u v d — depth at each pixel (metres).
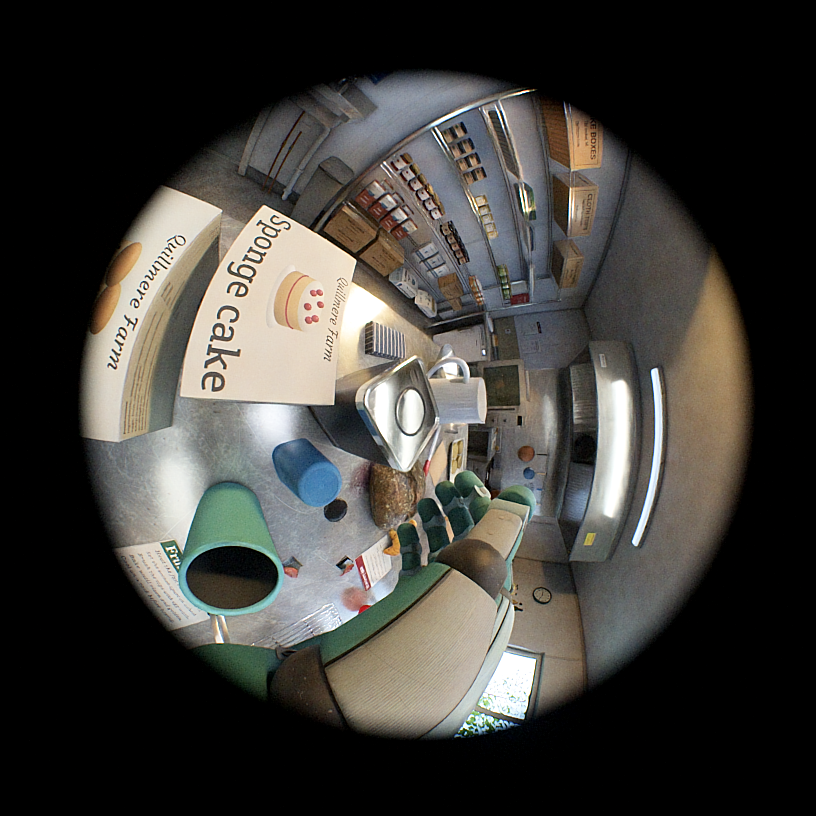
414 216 0.875
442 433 0.590
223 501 0.075
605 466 0.844
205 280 0.060
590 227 0.394
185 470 0.067
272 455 0.158
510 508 0.053
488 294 1.845
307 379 0.121
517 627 0.633
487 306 2.112
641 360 0.640
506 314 2.225
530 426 2.012
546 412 1.894
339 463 0.248
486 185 0.524
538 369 1.989
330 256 0.123
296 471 0.123
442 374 0.435
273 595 0.051
